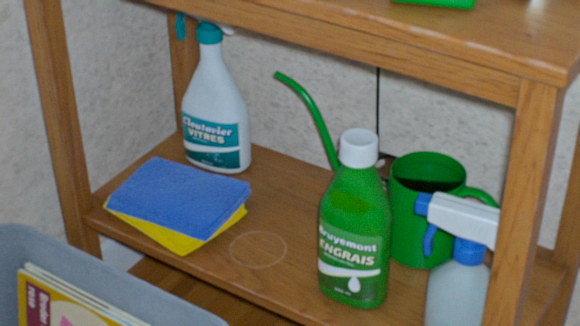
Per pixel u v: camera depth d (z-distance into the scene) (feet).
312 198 3.770
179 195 3.627
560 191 3.467
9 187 3.639
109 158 4.146
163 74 4.292
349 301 3.217
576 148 3.111
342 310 3.227
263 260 3.455
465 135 3.592
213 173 3.924
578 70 2.200
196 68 3.743
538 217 2.453
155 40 4.156
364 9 2.378
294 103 4.021
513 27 2.290
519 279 2.545
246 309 4.263
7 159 3.579
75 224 3.713
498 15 2.348
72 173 3.560
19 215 3.742
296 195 3.788
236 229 3.610
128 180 3.719
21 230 3.427
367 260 3.077
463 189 3.249
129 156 4.270
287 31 2.590
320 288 3.293
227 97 3.721
